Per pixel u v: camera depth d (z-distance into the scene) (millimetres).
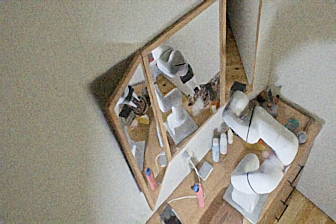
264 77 1568
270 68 1568
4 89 524
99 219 947
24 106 568
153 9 718
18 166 619
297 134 1332
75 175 767
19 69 529
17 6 480
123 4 642
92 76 665
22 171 632
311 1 1147
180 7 792
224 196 1205
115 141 833
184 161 1238
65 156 710
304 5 1185
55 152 680
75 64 615
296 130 1366
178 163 1218
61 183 740
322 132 1448
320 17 1146
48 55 560
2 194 619
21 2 482
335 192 1583
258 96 1547
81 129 711
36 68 553
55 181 721
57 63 582
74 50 599
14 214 668
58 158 695
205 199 1228
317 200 1772
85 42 610
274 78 1579
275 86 1604
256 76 1469
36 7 504
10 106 546
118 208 1008
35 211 714
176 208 1233
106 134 789
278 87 1585
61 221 806
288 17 1289
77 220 860
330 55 1189
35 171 659
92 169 809
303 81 1396
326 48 1190
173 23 799
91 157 784
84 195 833
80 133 714
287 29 1328
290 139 735
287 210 1828
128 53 719
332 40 1148
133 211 1101
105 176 869
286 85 1519
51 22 536
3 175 600
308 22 1208
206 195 1241
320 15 1142
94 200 880
